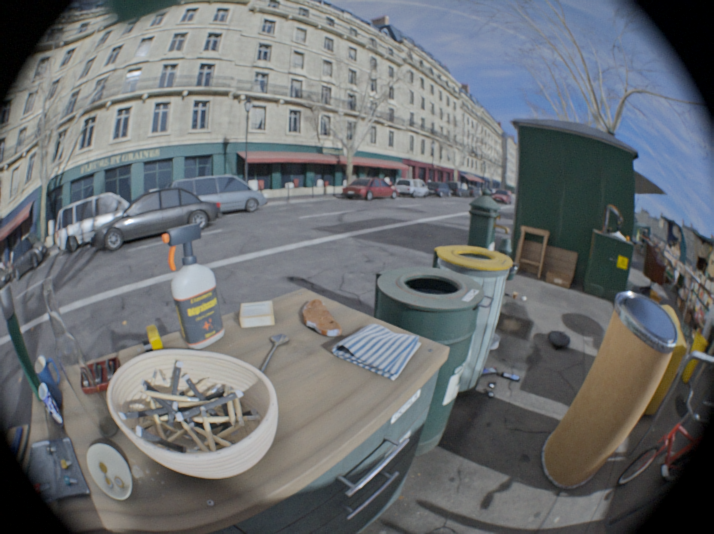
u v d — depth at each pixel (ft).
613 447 1.457
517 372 5.501
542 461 2.875
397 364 1.646
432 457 3.612
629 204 7.721
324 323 2.112
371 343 1.810
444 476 3.192
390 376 1.569
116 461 0.571
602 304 8.499
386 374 1.588
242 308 2.184
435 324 2.739
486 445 3.664
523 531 1.499
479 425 4.162
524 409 4.311
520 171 12.046
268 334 1.997
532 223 12.325
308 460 0.986
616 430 1.512
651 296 7.042
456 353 2.912
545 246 11.624
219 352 1.715
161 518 0.401
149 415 0.851
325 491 1.145
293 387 1.463
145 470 0.653
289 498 0.918
